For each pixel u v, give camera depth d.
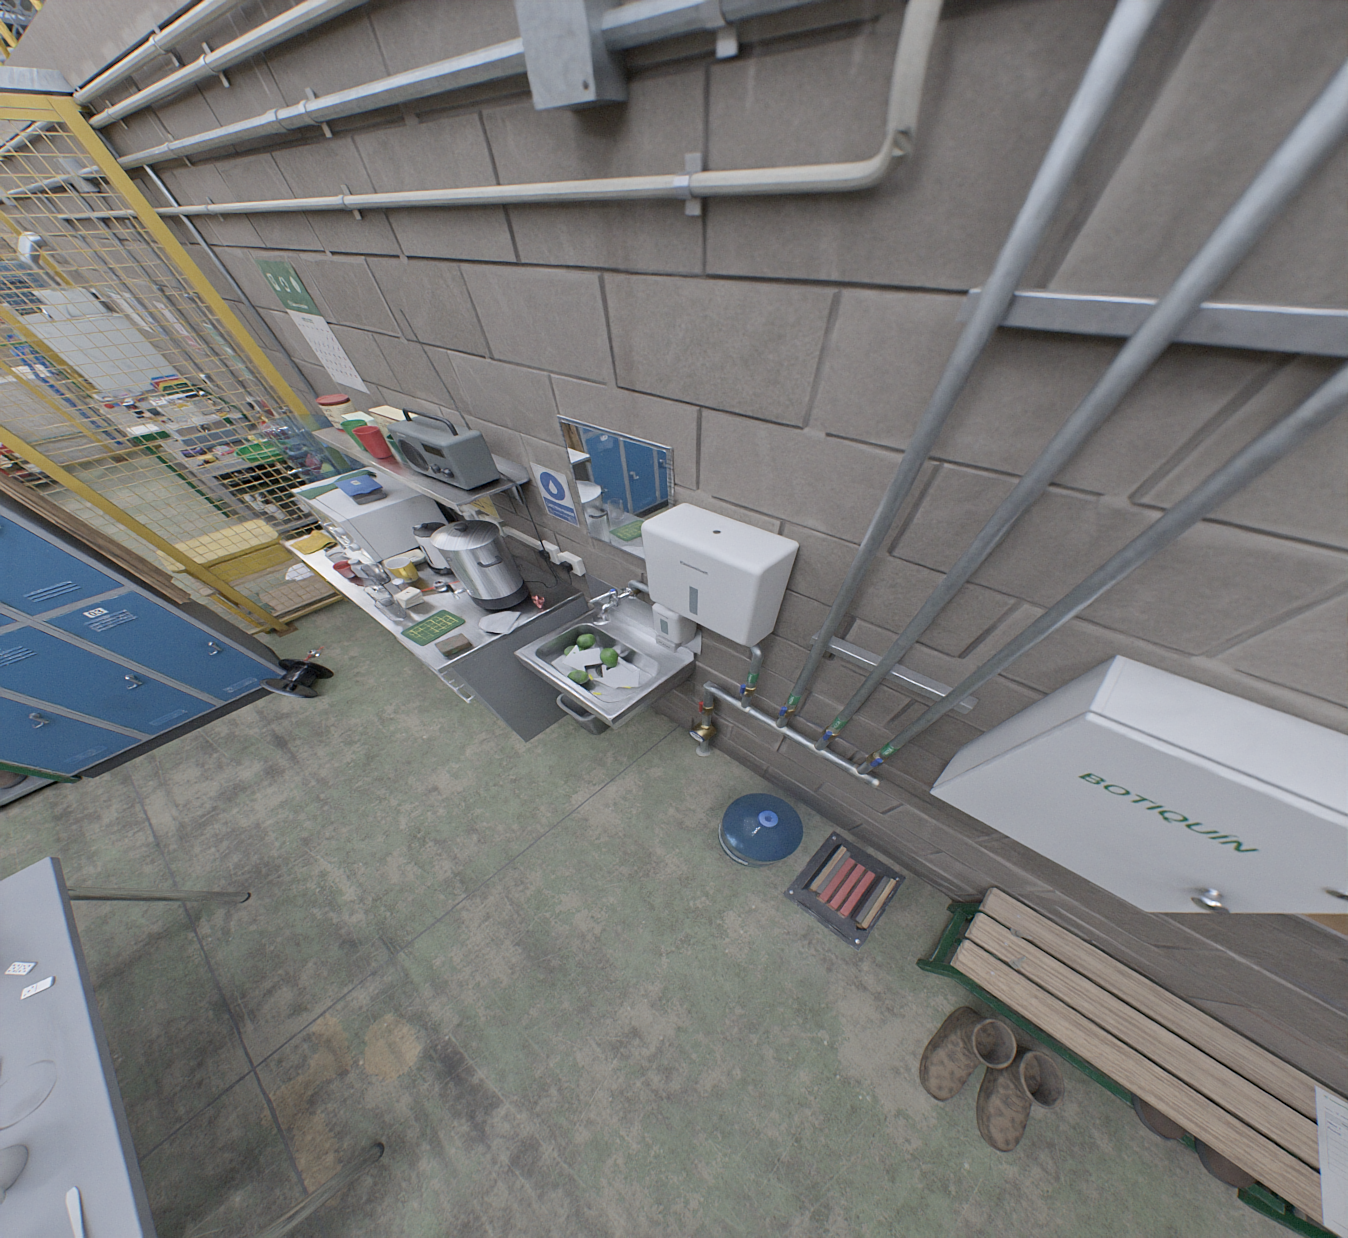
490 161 0.670
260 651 2.344
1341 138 0.266
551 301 0.791
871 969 1.492
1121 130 0.336
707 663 1.483
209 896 1.550
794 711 1.233
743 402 0.698
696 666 1.554
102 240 2.378
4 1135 0.821
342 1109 1.287
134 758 2.134
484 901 1.665
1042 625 0.593
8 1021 0.938
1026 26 0.329
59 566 1.552
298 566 3.218
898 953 1.522
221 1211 1.161
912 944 1.539
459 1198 1.167
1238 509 0.442
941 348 0.497
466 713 2.285
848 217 0.466
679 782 1.988
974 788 0.794
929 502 0.629
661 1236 1.117
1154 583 0.532
